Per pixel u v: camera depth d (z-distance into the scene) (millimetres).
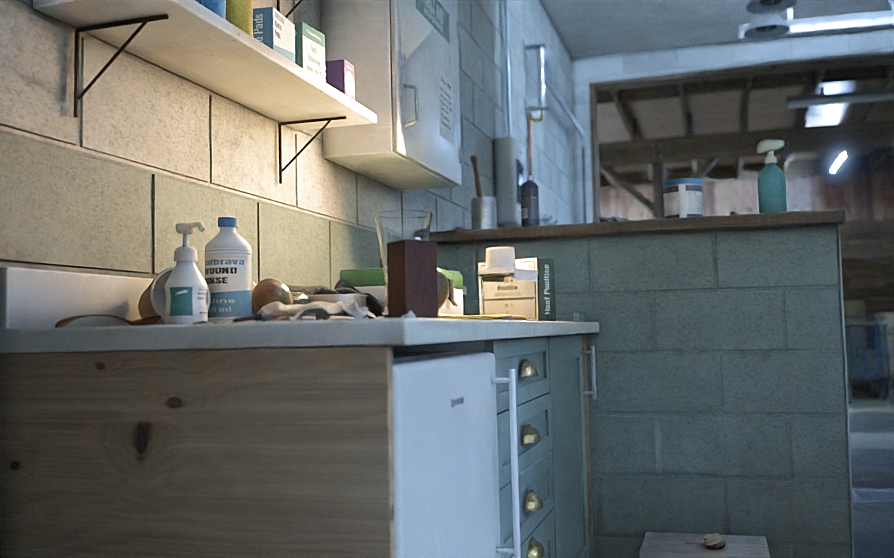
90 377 1236
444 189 3510
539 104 5146
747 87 8275
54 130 1418
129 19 1436
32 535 1252
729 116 10408
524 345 1999
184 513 1183
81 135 1483
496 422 1646
